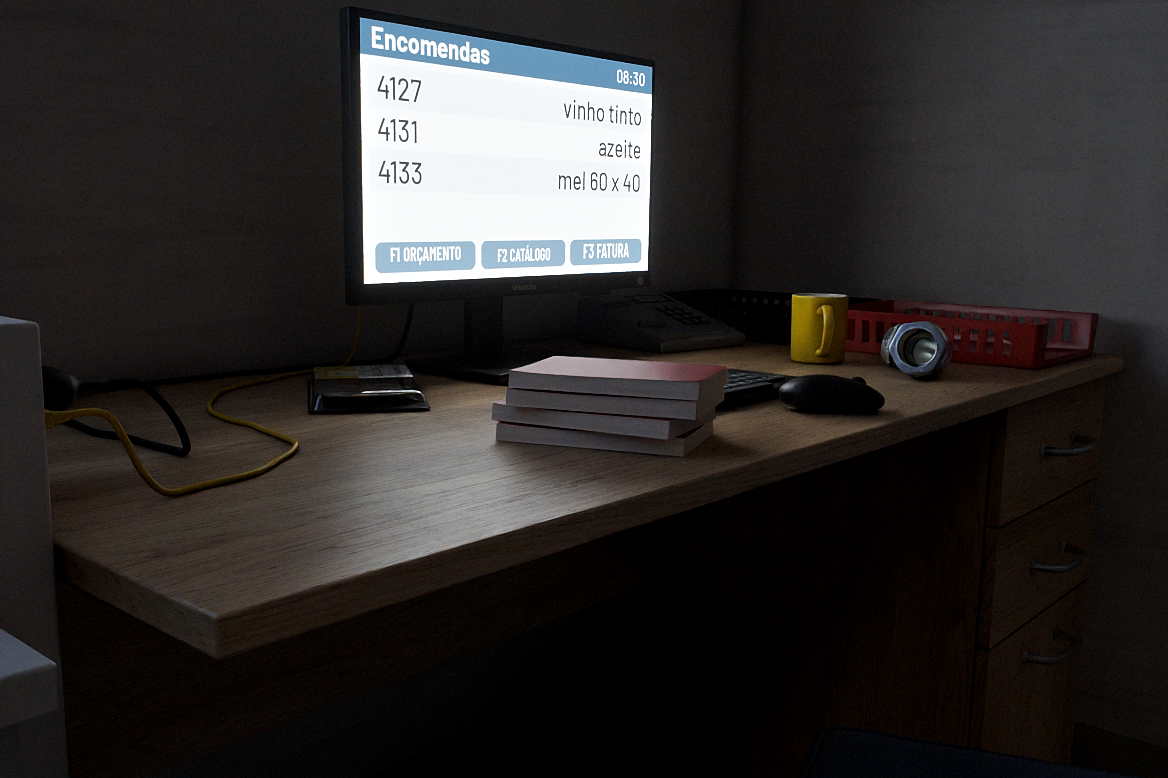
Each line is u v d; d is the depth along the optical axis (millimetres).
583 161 1497
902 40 1942
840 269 2072
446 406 1194
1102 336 1777
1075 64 1758
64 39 1208
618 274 1582
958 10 1871
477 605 1559
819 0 2039
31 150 1197
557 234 1476
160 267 1322
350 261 1241
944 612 1520
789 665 1698
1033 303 1843
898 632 1569
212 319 1381
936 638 1532
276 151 1421
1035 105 1806
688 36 2030
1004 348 1757
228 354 1404
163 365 1340
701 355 1652
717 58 2105
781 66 2106
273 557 670
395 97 1250
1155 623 1772
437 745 1763
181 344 1354
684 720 1849
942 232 1933
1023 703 1617
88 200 1249
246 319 1417
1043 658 1580
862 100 2005
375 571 648
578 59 1466
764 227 2170
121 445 977
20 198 1194
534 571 1640
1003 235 1864
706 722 1819
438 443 1004
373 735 1660
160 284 1325
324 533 721
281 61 1411
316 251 1484
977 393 1329
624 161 1561
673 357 1625
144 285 1310
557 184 1464
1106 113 1736
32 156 1198
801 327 1567
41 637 680
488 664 1829
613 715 1956
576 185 1492
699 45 2058
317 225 1480
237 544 695
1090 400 1684
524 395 1006
